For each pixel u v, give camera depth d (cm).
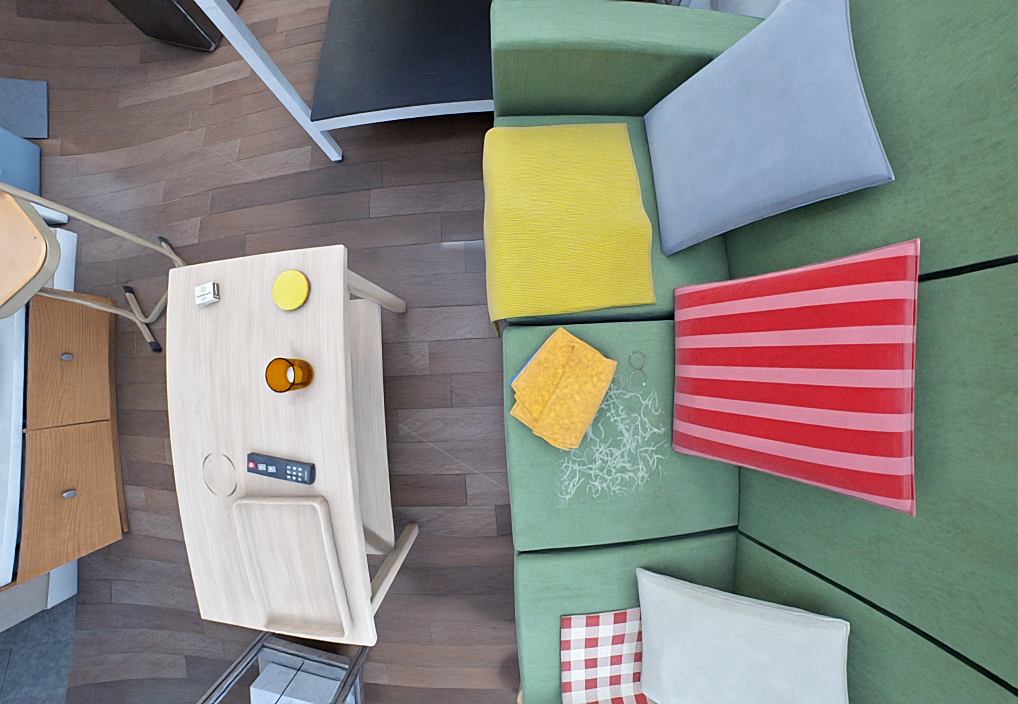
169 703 96.5
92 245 104.7
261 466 55.5
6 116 106.4
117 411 101.8
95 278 104.1
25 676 96.9
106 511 90.3
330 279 59.2
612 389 59.6
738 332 44.8
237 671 72.6
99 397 92.6
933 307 28.0
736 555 58.3
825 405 33.7
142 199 105.7
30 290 59.4
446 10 84.8
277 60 108.4
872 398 29.4
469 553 100.9
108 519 90.5
